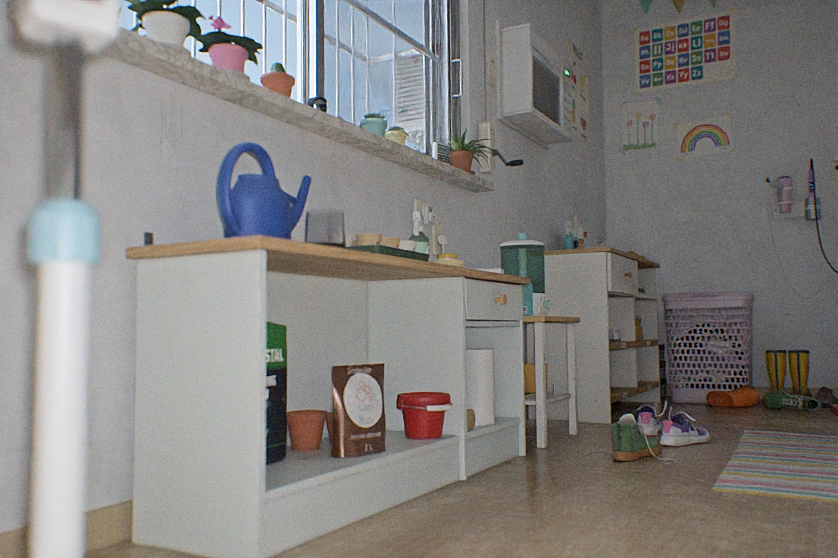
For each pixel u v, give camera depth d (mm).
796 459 2196
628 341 3449
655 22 4490
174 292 1383
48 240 617
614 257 3179
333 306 1982
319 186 2026
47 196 1326
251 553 1259
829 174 3994
